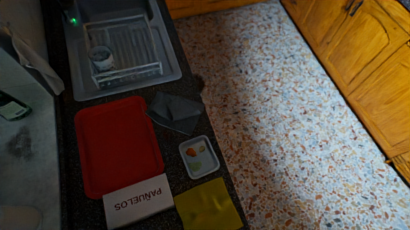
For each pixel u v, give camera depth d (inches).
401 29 65.85
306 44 103.46
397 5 65.65
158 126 44.12
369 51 75.05
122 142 42.23
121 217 34.45
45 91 41.67
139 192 36.03
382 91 74.47
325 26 88.63
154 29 54.88
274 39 103.83
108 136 42.59
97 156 40.92
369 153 82.80
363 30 75.25
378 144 83.92
